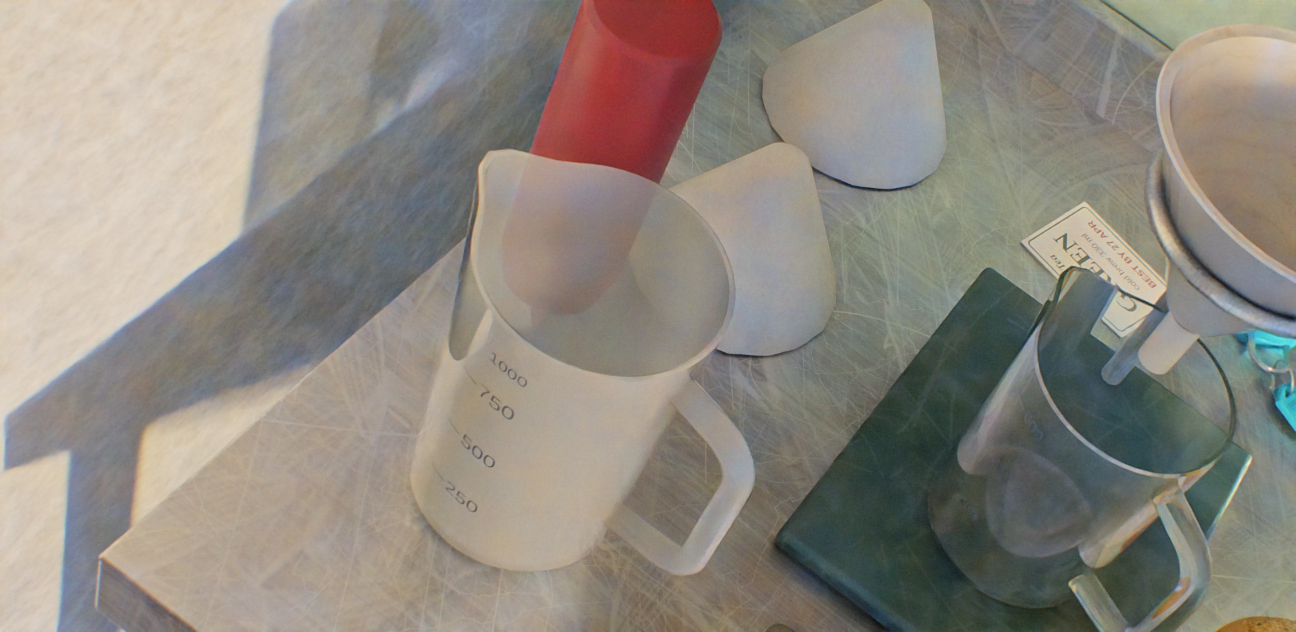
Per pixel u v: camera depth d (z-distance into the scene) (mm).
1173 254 653
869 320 920
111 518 935
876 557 815
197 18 683
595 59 684
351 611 732
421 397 803
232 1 698
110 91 662
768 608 799
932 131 983
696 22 694
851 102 955
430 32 891
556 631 758
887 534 825
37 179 657
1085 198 1030
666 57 677
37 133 637
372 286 1062
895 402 872
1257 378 991
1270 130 702
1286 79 695
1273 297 633
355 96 861
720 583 798
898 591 808
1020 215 1003
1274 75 693
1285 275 606
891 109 957
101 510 916
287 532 743
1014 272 975
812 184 855
